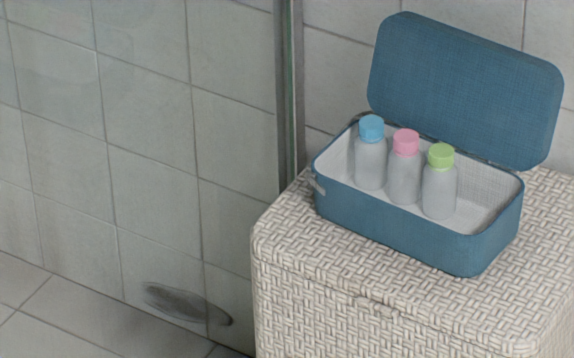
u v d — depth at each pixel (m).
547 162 1.955
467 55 1.819
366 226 1.830
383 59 1.880
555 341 1.783
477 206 1.873
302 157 2.154
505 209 1.778
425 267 1.807
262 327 1.922
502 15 1.870
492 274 1.797
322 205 1.855
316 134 2.132
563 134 1.919
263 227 1.863
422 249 1.796
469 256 1.765
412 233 1.791
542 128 1.792
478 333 1.734
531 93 1.788
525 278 1.791
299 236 1.850
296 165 2.148
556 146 1.934
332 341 1.867
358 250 1.830
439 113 1.858
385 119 2.009
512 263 1.809
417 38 1.849
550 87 1.774
